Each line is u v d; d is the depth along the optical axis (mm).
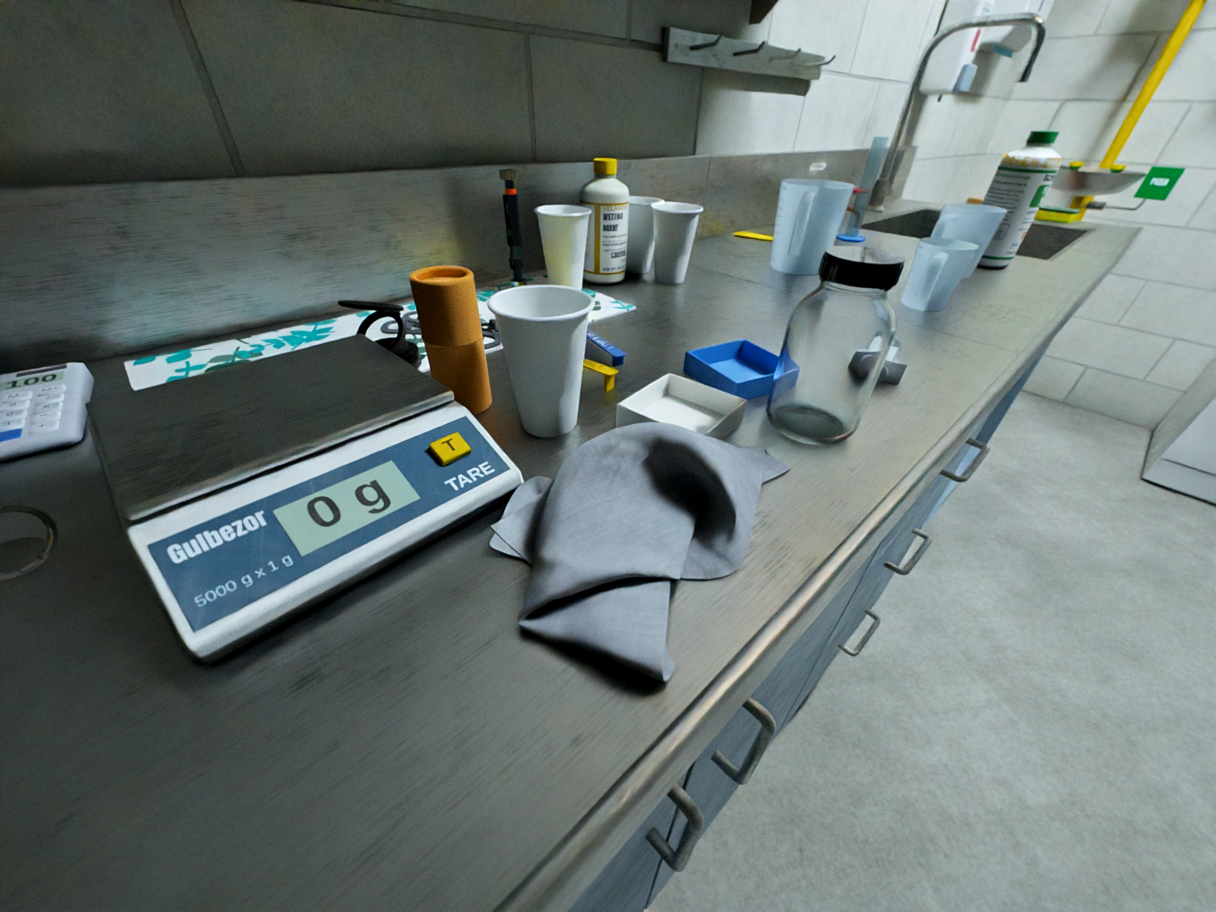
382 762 206
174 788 196
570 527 284
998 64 1857
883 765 1035
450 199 674
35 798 192
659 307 695
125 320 506
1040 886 877
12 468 358
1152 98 1847
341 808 192
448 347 392
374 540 277
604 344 542
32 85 417
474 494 315
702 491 340
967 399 491
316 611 265
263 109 522
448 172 656
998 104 2059
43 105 426
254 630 241
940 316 698
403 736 214
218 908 167
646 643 234
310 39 522
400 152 629
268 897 170
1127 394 2230
